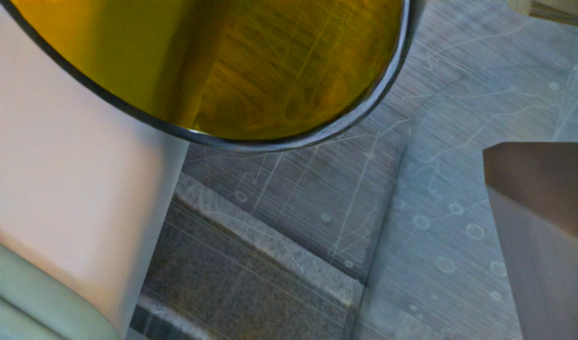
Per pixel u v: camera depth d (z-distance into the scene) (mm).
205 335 417
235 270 426
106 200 282
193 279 421
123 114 290
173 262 421
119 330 280
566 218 75
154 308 416
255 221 430
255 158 414
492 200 95
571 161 91
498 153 107
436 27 362
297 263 431
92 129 287
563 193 82
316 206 418
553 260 78
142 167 289
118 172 286
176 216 427
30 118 283
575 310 76
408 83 376
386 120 387
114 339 273
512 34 355
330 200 414
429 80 373
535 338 94
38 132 283
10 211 275
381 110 386
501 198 91
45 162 281
